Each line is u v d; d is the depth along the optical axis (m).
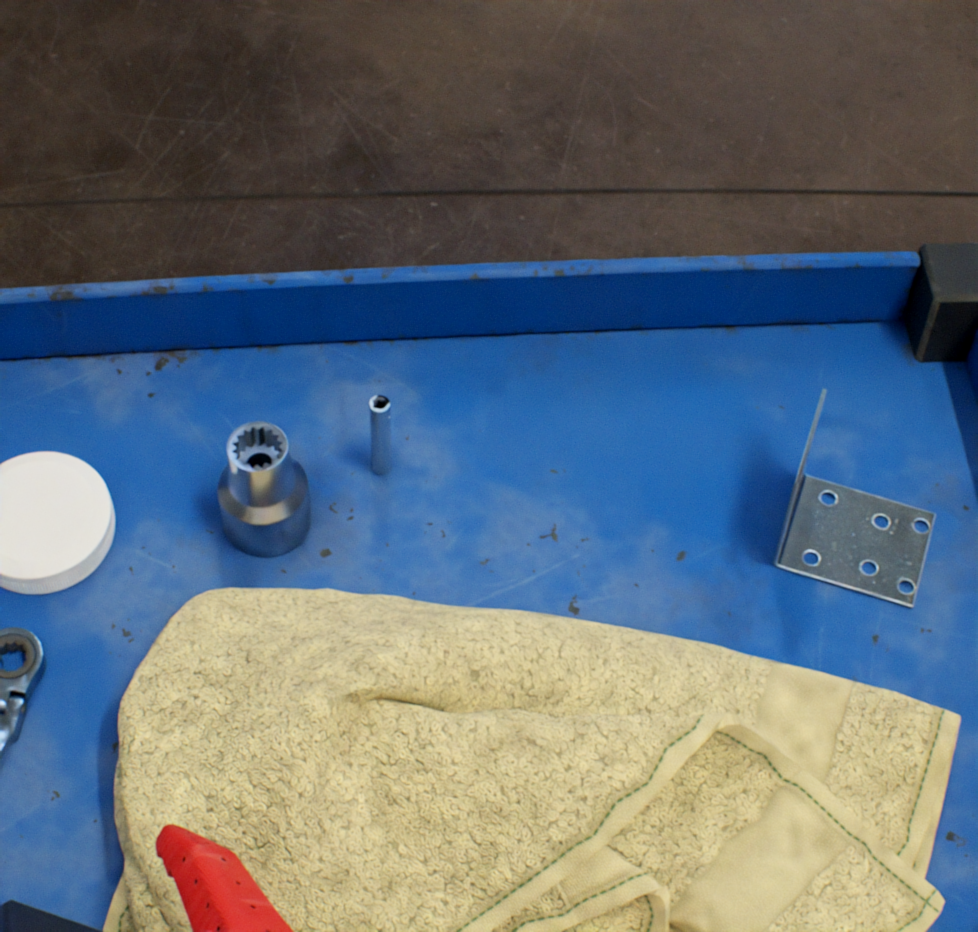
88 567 0.620
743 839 0.555
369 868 0.531
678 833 0.557
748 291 0.675
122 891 0.556
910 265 0.669
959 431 0.668
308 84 1.920
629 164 1.865
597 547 0.636
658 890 0.539
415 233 1.804
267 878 0.528
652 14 1.998
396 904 0.531
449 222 1.813
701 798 0.560
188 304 0.657
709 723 0.548
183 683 0.559
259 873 0.528
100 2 1.992
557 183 1.847
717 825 0.557
